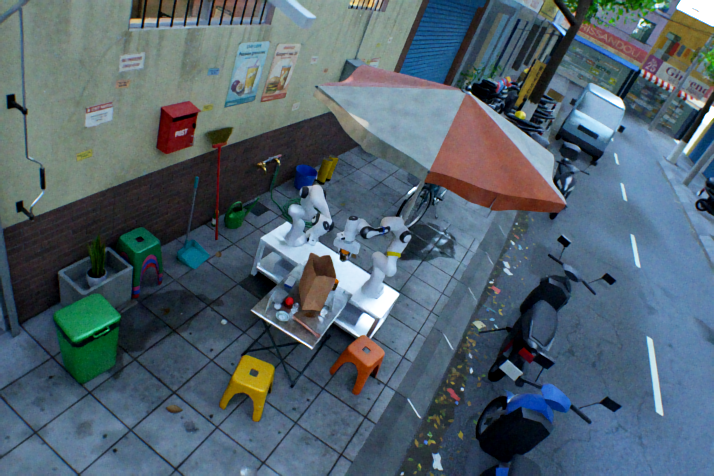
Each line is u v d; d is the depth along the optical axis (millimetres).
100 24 2328
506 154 2871
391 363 3972
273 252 4387
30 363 2752
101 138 2796
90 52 2373
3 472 2219
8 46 1950
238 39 3462
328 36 4662
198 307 3697
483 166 2716
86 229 3106
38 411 2539
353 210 5803
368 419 3426
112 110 2752
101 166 2926
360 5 5052
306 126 5422
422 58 8312
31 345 2851
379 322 4119
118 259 3316
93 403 2724
